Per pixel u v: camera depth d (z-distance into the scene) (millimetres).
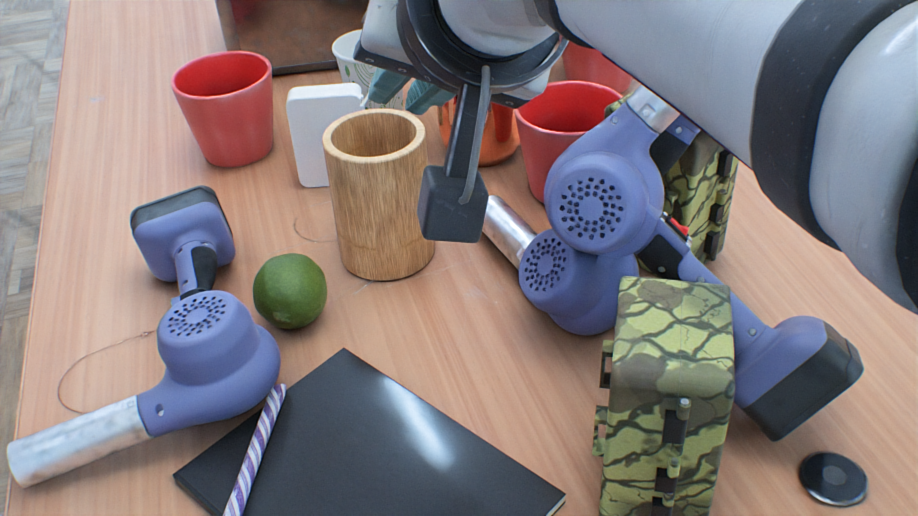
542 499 621
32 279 2111
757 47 146
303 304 746
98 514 641
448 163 354
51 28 3240
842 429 667
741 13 151
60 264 871
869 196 120
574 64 1052
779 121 137
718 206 767
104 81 1170
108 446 652
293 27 1104
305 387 714
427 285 819
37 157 2543
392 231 791
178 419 657
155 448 685
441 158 985
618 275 710
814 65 130
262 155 997
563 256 702
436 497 626
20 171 2488
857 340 738
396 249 804
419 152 766
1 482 1649
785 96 135
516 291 807
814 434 665
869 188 120
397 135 818
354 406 696
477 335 765
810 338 609
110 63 1211
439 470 644
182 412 655
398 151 754
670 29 173
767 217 874
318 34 1117
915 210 116
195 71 991
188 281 749
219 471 653
